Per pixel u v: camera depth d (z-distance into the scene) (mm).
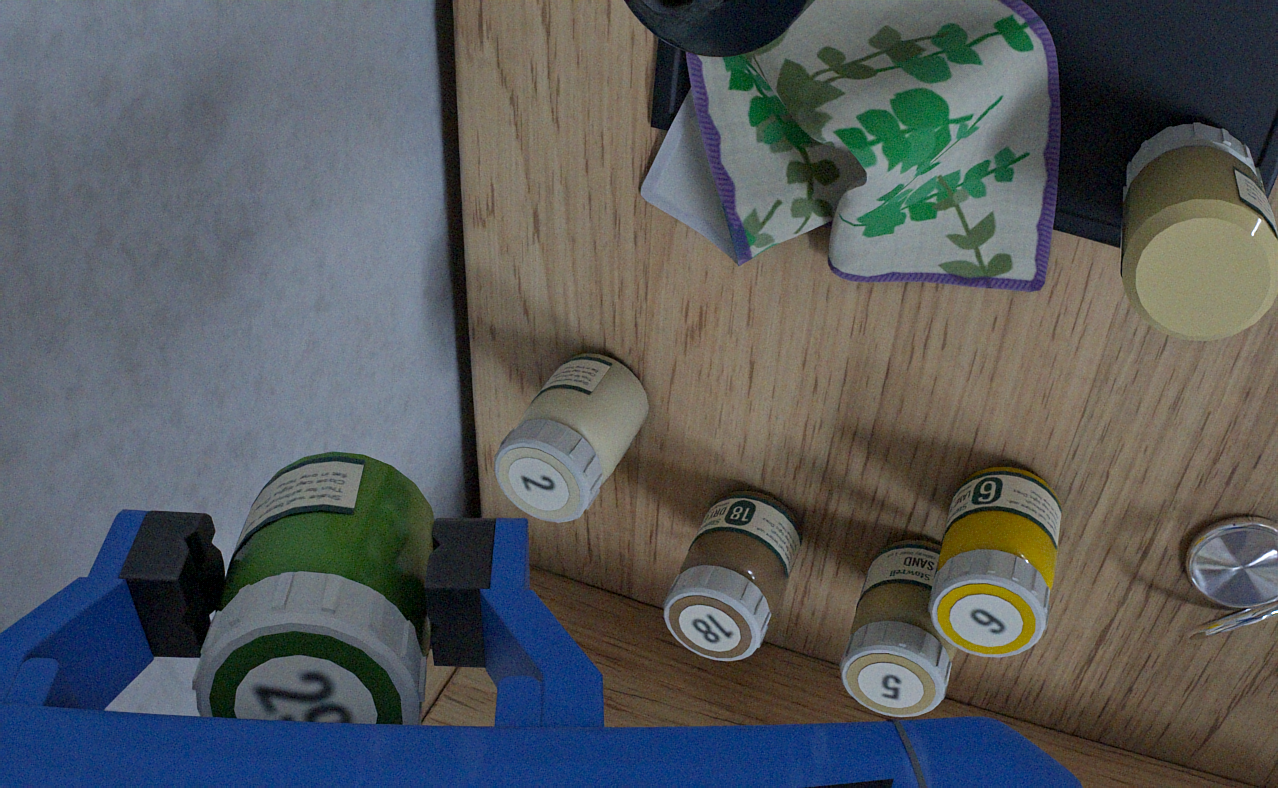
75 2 201
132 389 250
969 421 325
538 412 340
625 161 321
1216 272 215
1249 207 210
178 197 248
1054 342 299
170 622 155
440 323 397
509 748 120
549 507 339
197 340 269
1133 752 375
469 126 335
